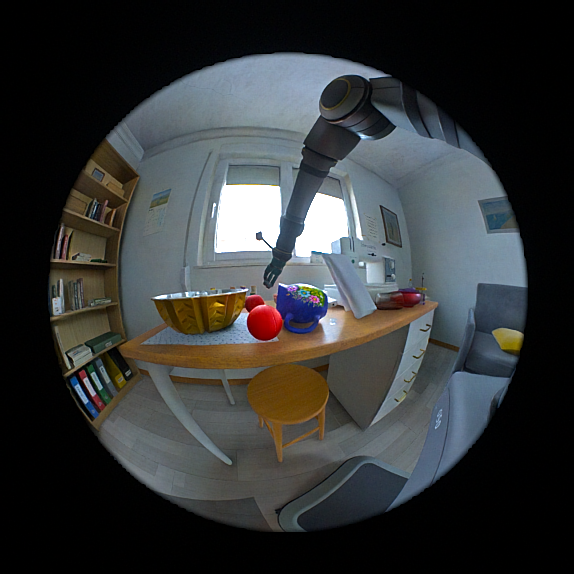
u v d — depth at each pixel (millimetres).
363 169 1037
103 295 374
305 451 336
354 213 1081
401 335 342
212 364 158
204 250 820
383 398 357
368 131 57
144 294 628
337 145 96
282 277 903
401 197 1218
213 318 219
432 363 676
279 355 183
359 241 485
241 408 632
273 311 219
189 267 723
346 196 1082
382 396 365
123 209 372
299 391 387
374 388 422
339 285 371
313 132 95
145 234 575
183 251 705
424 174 652
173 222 650
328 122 66
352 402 545
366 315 349
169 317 176
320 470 211
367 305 325
